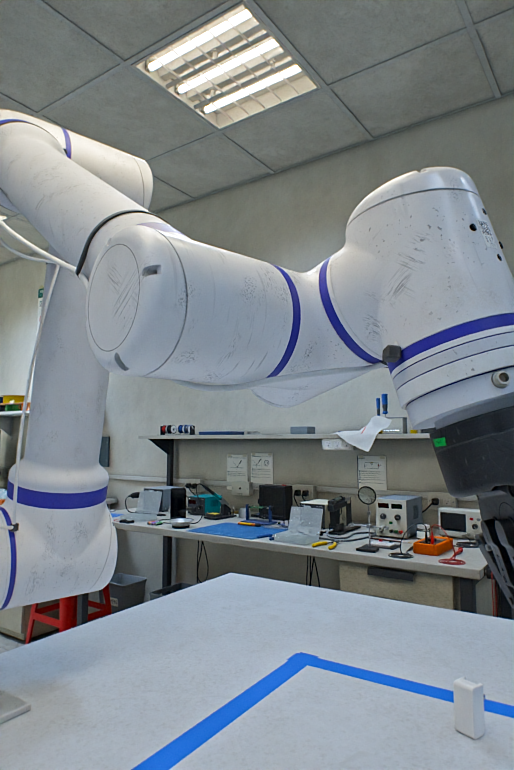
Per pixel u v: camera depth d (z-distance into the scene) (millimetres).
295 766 654
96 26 1984
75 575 859
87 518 861
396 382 381
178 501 2603
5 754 680
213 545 3119
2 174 634
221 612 1234
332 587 2673
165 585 3219
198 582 3161
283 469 2889
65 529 837
